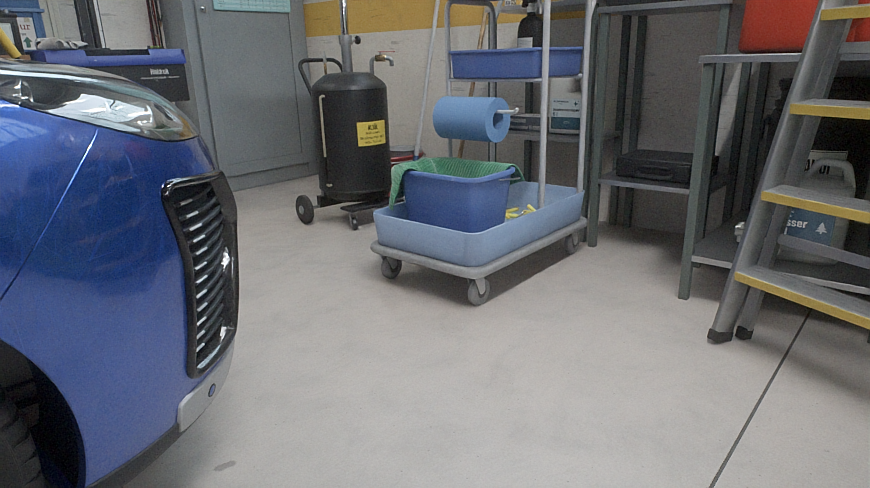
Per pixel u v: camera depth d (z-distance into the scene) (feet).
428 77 10.237
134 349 2.751
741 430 4.210
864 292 5.279
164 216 2.888
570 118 8.375
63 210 2.386
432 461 3.973
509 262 6.432
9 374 4.283
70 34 10.391
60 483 2.902
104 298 2.567
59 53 8.393
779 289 4.812
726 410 4.430
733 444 4.065
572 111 8.330
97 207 2.529
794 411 4.393
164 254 2.894
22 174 2.249
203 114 11.581
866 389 4.643
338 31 12.356
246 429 4.381
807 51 4.757
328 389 4.877
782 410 4.409
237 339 5.805
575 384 4.838
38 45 8.411
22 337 2.291
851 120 6.071
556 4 7.745
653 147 8.620
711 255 6.195
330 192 9.372
